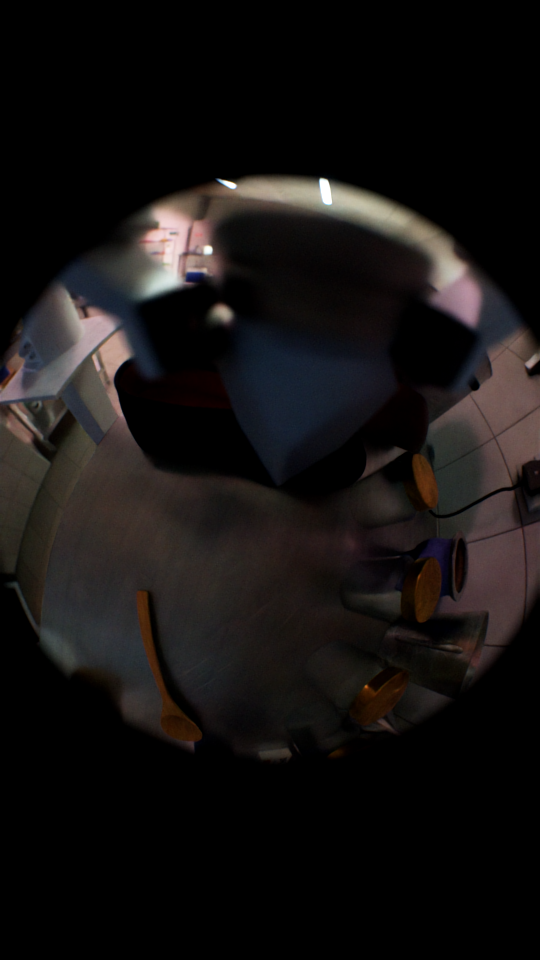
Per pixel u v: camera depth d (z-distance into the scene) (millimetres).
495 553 115
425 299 78
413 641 88
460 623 70
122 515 127
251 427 57
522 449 98
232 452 175
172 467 163
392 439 122
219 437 154
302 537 178
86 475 122
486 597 92
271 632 127
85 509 111
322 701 87
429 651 73
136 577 110
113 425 152
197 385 160
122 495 134
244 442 159
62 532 88
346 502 212
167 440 143
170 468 161
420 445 123
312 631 137
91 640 53
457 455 276
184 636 101
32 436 500
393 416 116
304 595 153
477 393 218
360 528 204
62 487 581
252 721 58
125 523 126
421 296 79
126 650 68
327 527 191
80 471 676
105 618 76
